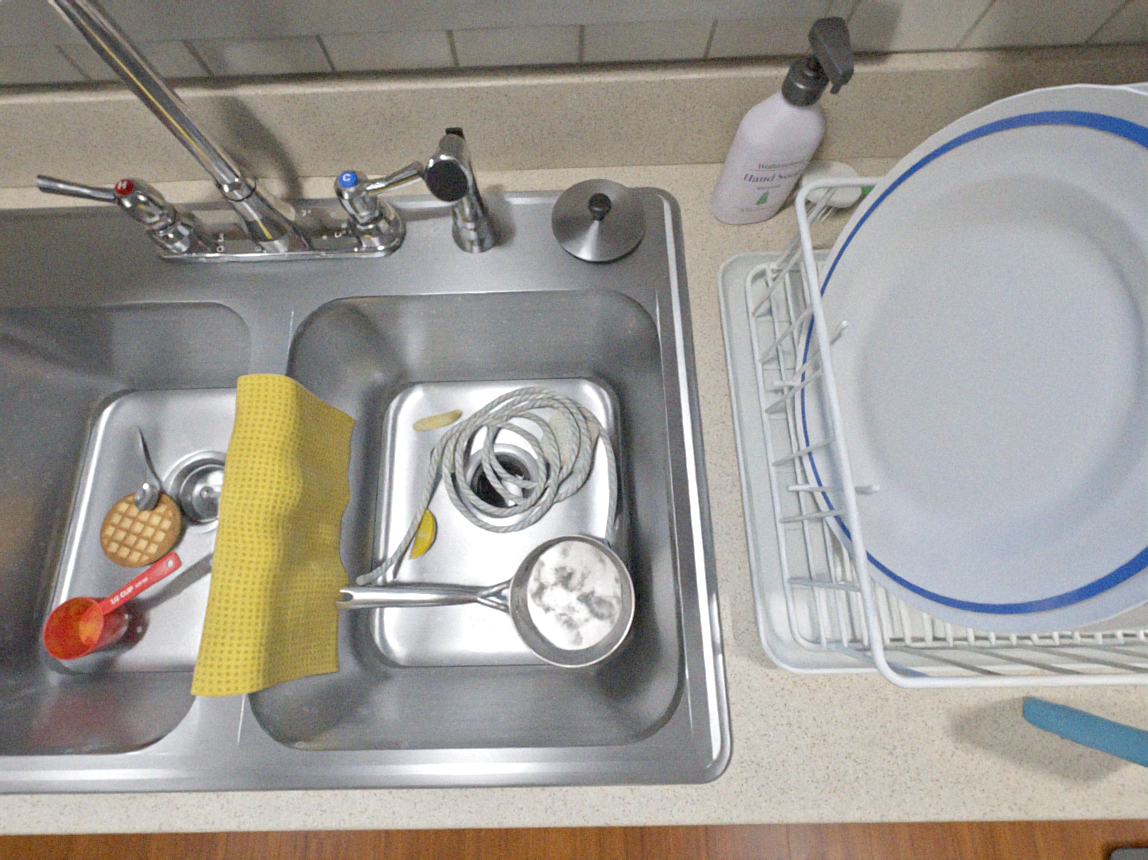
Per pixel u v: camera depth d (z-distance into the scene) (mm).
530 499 610
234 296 487
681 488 430
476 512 627
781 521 386
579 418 619
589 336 567
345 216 492
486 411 654
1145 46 420
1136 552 179
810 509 415
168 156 493
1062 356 217
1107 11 394
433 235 500
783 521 382
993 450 249
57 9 282
